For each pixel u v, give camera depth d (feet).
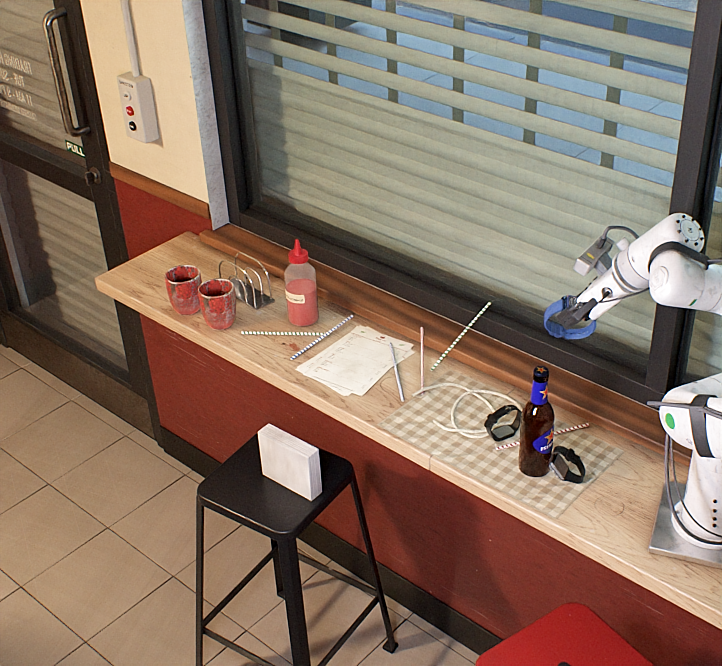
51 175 10.475
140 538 10.478
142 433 11.787
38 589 9.984
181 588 9.930
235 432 10.323
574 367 7.181
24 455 11.558
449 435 6.892
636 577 5.949
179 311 8.118
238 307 8.220
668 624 7.438
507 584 8.486
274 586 9.907
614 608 7.746
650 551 5.998
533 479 6.526
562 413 7.035
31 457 11.526
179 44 8.168
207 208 8.875
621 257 5.809
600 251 5.980
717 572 5.871
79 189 10.229
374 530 9.444
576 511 6.294
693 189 5.957
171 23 8.117
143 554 10.312
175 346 10.348
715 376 5.558
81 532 10.572
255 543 10.364
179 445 11.197
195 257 8.862
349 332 7.889
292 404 9.409
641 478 6.503
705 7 5.435
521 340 7.402
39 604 9.835
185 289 7.973
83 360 11.912
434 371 7.461
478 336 7.609
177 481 11.130
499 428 6.869
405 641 9.337
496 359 7.377
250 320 8.067
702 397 5.257
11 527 10.666
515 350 7.455
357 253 8.324
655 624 7.528
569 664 6.485
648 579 5.892
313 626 9.509
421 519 8.879
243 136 8.646
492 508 8.173
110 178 9.741
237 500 7.763
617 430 6.788
